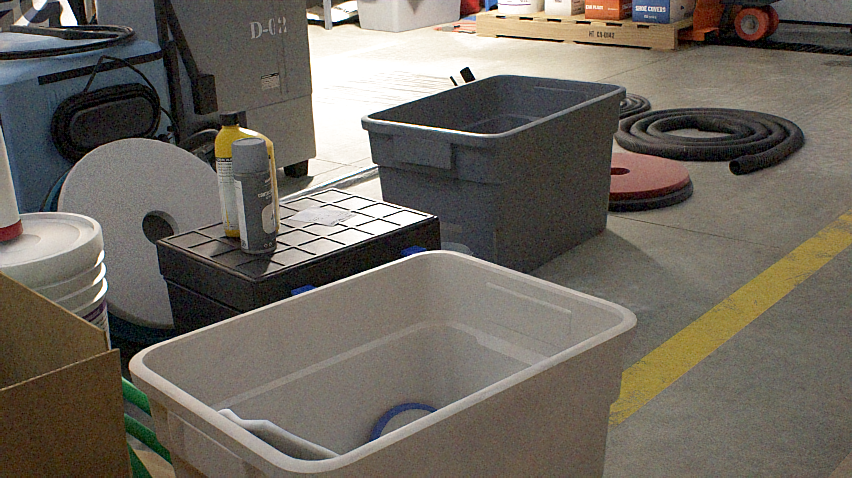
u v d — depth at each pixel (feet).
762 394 6.589
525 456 4.487
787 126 12.191
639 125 12.464
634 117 12.843
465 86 9.605
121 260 7.185
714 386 6.721
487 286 5.392
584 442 4.751
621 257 8.910
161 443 4.601
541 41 19.086
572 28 18.597
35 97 8.474
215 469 4.109
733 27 18.511
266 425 3.844
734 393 6.622
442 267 5.607
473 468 4.226
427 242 6.993
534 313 5.185
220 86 10.567
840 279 8.229
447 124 9.475
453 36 20.079
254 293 6.142
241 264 6.359
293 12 11.060
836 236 9.114
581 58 17.368
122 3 10.599
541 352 5.219
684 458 5.952
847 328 7.404
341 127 13.711
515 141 7.955
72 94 8.722
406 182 8.597
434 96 9.284
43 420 3.665
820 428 6.169
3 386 4.873
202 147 8.281
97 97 8.803
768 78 15.268
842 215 9.610
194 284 6.629
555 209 8.771
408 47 19.173
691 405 6.510
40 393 3.616
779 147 11.290
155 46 9.303
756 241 9.102
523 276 5.227
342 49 19.332
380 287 5.439
